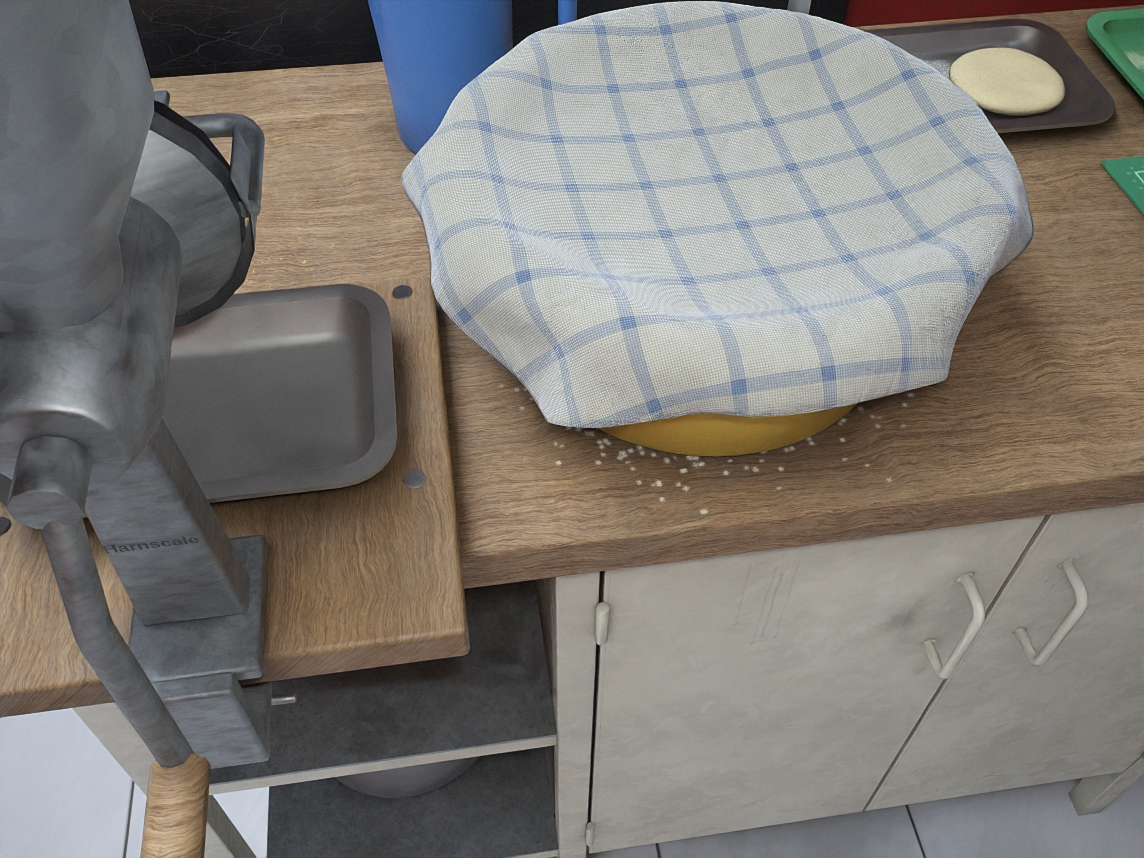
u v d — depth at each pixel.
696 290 0.611
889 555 0.782
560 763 0.996
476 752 0.956
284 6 0.990
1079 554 0.826
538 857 1.212
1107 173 0.899
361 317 0.707
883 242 0.639
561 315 0.577
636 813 1.132
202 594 0.551
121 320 0.419
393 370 0.669
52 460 0.390
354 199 0.866
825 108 0.732
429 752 0.940
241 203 0.498
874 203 0.667
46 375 0.391
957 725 1.076
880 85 0.728
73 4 0.306
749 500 0.678
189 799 0.496
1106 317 0.788
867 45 0.741
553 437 0.709
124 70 0.339
